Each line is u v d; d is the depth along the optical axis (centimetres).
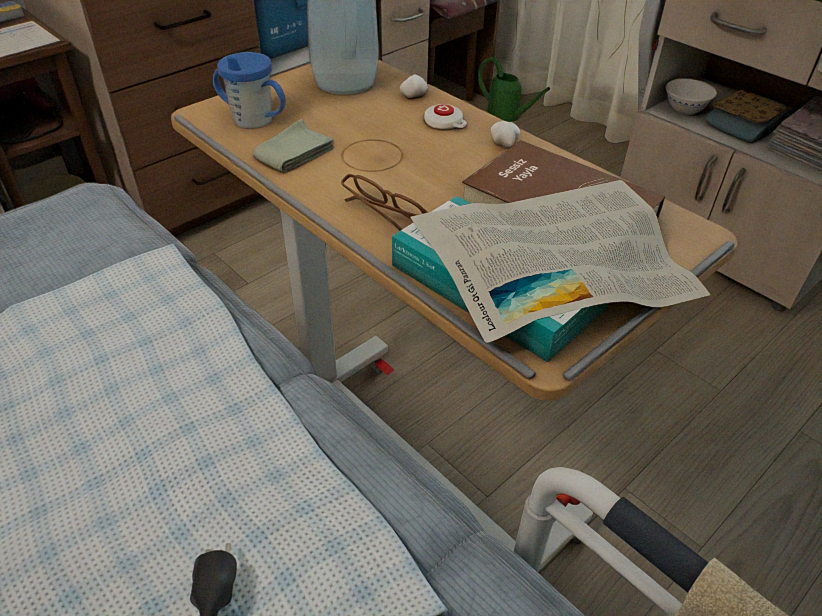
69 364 76.9
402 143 102.7
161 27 172.8
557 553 142.9
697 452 161.7
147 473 66.7
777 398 173.9
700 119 193.7
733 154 181.7
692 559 57.4
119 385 75.0
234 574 57.7
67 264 90.5
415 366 180.3
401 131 105.3
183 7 177.1
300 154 96.9
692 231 87.5
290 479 66.6
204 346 79.4
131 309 83.5
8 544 61.3
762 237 186.4
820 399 173.9
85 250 92.7
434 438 163.7
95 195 102.1
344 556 60.8
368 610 57.5
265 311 194.9
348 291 201.5
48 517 63.2
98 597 58.1
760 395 174.6
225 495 65.4
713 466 158.9
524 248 75.0
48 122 185.1
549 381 68.9
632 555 142.8
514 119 276.9
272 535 62.3
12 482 66.1
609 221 83.0
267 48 213.2
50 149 215.3
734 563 141.7
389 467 68.7
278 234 221.1
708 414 169.9
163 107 187.6
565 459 159.8
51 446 69.2
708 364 182.1
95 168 190.4
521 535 74.6
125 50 172.6
